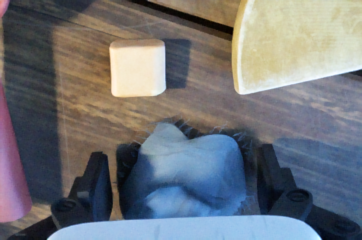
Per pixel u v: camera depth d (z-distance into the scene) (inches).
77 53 9.80
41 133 10.42
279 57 8.38
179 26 9.51
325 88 9.72
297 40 8.28
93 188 8.77
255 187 10.52
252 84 8.55
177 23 9.49
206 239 6.80
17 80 10.06
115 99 10.07
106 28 9.61
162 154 9.65
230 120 10.06
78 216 8.12
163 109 10.08
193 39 9.57
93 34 9.66
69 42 9.74
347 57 8.30
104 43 9.71
